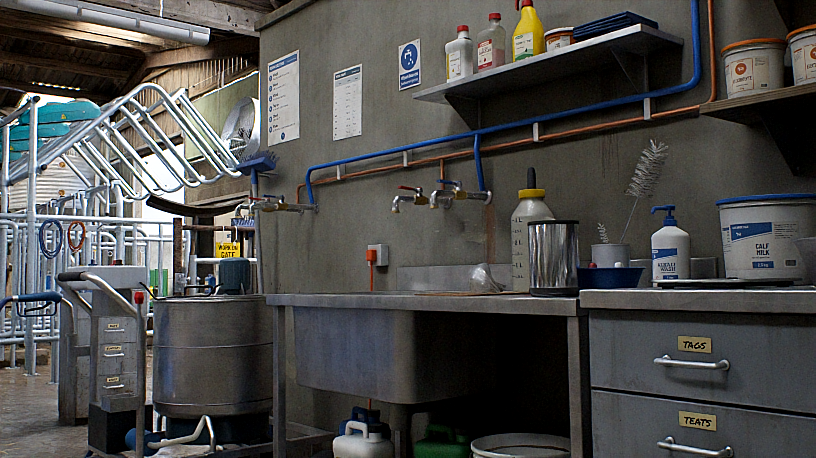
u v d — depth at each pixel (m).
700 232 1.978
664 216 2.060
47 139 7.711
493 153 2.566
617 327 1.466
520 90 2.481
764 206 1.617
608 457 1.472
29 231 5.320
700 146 1.986
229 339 2.819
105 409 2.525
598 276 1.746
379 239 3.040
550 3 2.396
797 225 1.602
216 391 2.792
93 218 5.646
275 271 3.671
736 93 1.742
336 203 3.285
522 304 1.674
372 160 3.094
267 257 3.736
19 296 2.864
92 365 2.964
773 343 1.235
